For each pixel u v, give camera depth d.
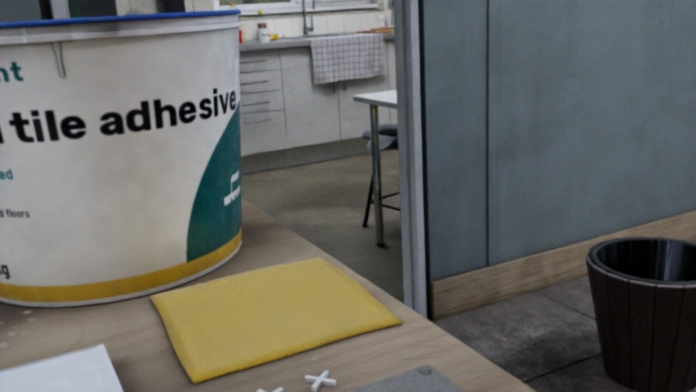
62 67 0.511
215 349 0.484
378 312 0.526
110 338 0.519
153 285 0.593
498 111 2.447
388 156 5.204
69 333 0.531
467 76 2.351
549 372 2.123
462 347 0.474
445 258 2.477
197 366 0.463
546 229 2.682
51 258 0.562
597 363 2.153
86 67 0.517
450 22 2.273
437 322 2.483
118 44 0.522
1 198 0.549
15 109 0.519
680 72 2.851
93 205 0.551
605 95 2.677
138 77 0.537
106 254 0.567
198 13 0.562
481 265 2.565
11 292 0.584
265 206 4.067
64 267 0.565
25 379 0.425
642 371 1.953
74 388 0.411
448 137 2.369
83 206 0.550
